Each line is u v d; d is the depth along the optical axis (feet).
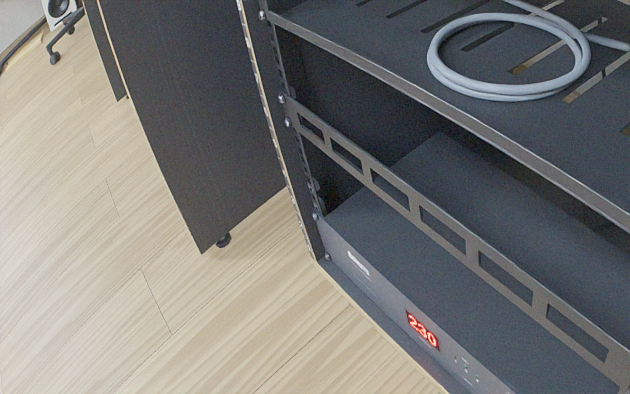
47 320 2.305
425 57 1.269
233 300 2.437
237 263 2.581
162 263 2.583
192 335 2.304
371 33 1.365
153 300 2.426
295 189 2.082
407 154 2.558
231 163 2.450
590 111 1.127
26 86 4.627
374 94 2.173
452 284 1.963
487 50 1.286
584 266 2.013
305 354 2.266
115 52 1.590
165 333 2.303
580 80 1.204
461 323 1.862
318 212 2.188
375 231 2.121
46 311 2.345
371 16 1.436
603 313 1.885
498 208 2.195
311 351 2.277
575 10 1.449
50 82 4.465
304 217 2.205
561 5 1.468
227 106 2.257
